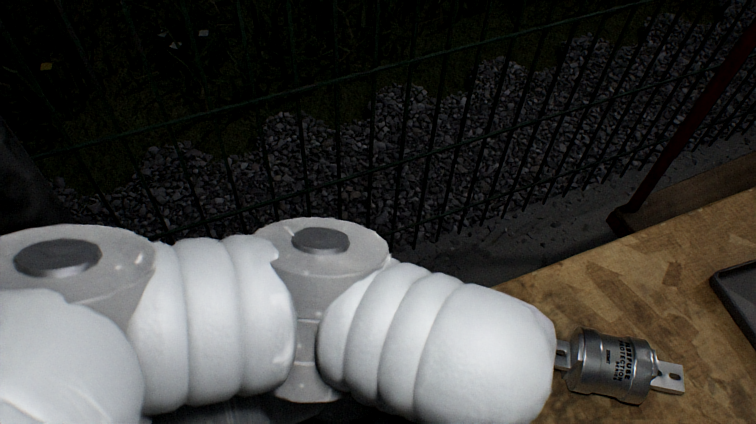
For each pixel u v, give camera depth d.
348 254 0.051
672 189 1.087
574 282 0.307
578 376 0.256
